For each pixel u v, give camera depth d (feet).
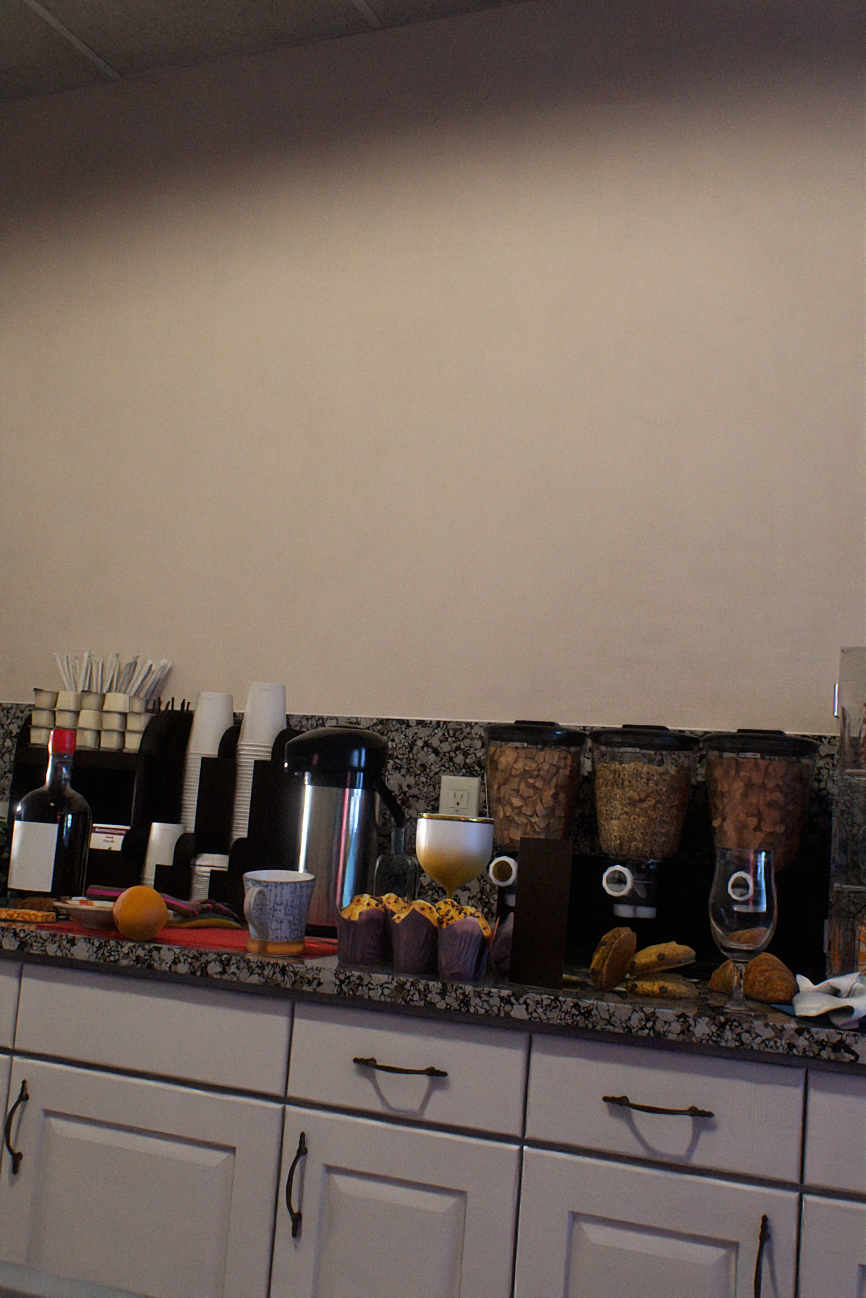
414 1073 5.055
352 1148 5.188
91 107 9.348
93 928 6.041
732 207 7.344
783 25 7.386
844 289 7.027
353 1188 5.168
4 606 8.968
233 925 6.786
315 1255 5.184
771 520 6.997
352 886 6.821
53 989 5.855
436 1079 5.095
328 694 7.885
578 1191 4.817
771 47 7.395
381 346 8.103
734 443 7.139
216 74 8.943
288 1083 5.342
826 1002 4.733
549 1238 4.833
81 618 8.694
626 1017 4.779
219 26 8.571
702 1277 4.604
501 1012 4.966
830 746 6.645
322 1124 5.253
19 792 7.919
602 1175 4.792
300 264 8.432
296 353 8.341
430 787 7.469
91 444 8.881
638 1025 4.758
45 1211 5.707
